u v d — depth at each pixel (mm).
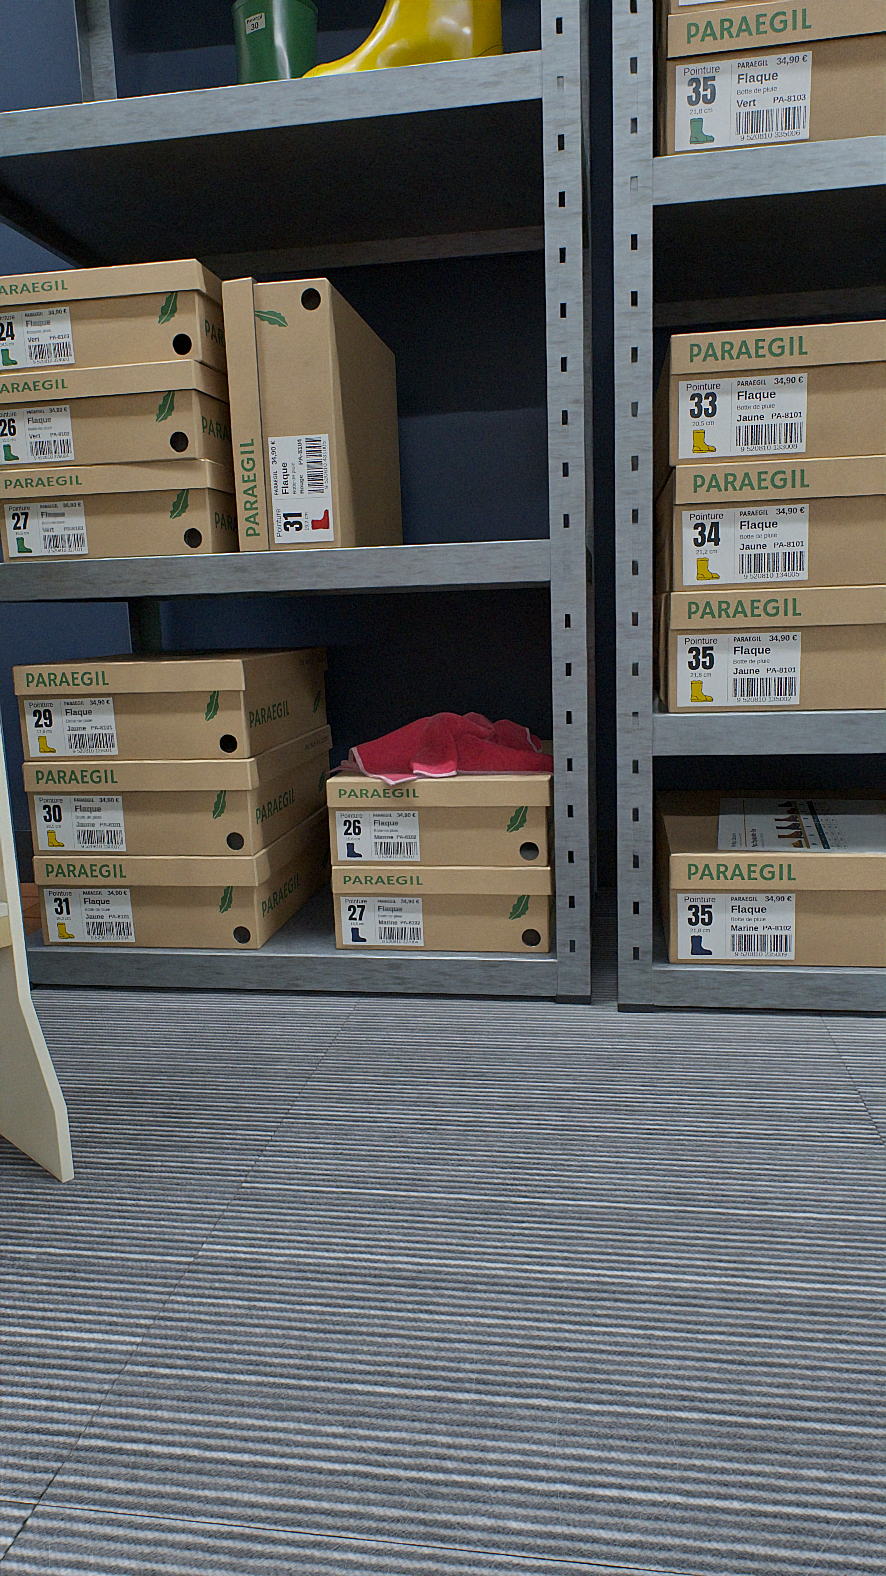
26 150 1071
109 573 1140
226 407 1180
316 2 1452
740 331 993
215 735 1173
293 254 1463
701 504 1026
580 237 1005
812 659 1037
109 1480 535
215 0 1471
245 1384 598
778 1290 664
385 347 1337
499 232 1418
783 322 1436
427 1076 983
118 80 1511
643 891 1091
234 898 1204
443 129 1114
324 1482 529
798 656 1038
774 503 1016
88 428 1123
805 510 1013
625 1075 971
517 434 1516
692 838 1163
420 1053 1034
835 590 1019
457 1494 519
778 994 1092
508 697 1587
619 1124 881
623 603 1041
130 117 1050
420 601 1581
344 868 1179
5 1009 848
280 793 1285
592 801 1554
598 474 1509
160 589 1134
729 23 945
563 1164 821
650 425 1007
